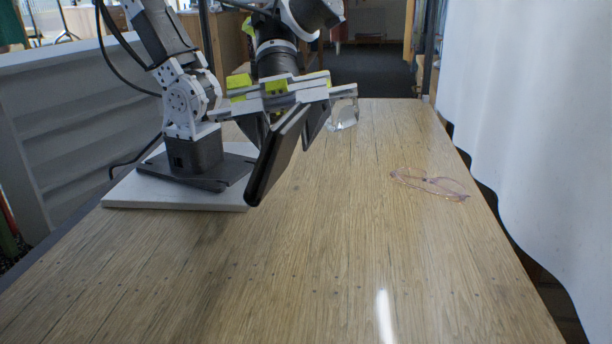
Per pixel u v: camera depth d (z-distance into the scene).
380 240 0.562
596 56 0.393
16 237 2.015
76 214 0.661
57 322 0.448
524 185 0.525
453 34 0.928
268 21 0.550
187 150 0.695
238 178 0.708
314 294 0.473
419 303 0.454
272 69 0.516
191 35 3.351
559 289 0.648
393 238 0.565
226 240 0.576
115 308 0.465
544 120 0.478
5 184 1.790
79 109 1.889
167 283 0.499
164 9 0.662
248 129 0.502
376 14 6.549
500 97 0.626
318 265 0.519
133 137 2.231
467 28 0.844
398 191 0.683
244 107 0.511
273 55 0.525
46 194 2.012
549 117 0.467
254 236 0.582
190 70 0.684
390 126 0.965
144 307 0.464
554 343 0.399
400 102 1.133
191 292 0.484
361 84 4.438
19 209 1.829
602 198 0.395
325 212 0.633
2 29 3.241
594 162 0.408
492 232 0.569
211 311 0.455
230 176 0.703
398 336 0.415
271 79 0.507
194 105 0.659
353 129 0.956
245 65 3.214
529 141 0.515
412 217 0.611
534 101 0.508
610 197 0.379
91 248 0.570
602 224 0.391
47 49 1.792
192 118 0.669
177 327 0.436
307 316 0.443
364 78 4.677
